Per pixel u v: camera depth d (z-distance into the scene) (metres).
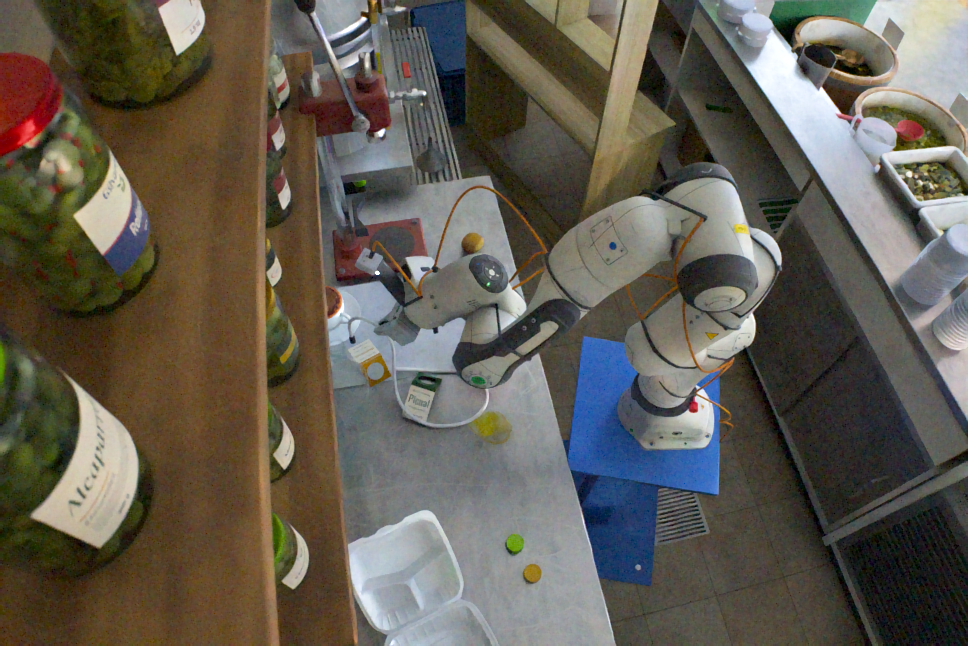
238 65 0.645
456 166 2.153
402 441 1.270
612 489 1.762
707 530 2.064
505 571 1.139
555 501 1.211
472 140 2.885
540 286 0.931
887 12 3.843
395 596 1.098
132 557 0.380
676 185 0.861
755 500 2.120
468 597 1.113
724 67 2.125
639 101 2.254
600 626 1.089
